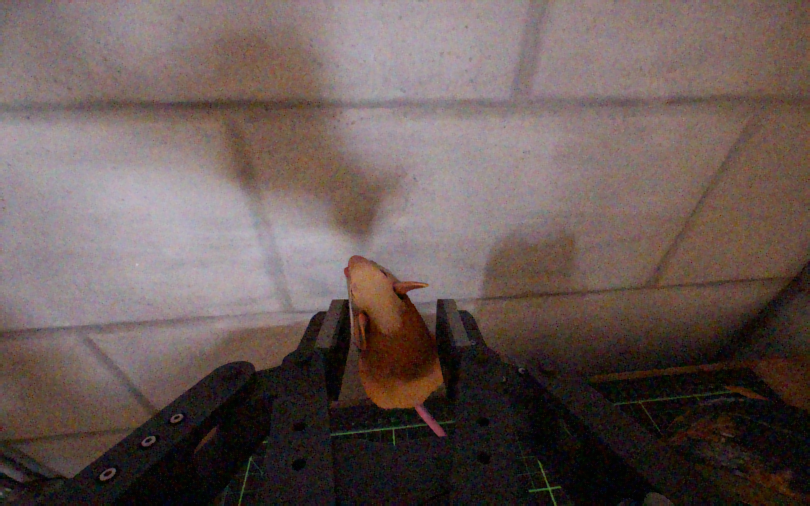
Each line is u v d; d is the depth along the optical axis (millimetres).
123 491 61
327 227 284
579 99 243
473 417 73
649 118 257
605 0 206
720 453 149
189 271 297
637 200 304
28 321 311
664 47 227
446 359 118
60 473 496
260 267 304
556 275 354
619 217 314
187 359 370
